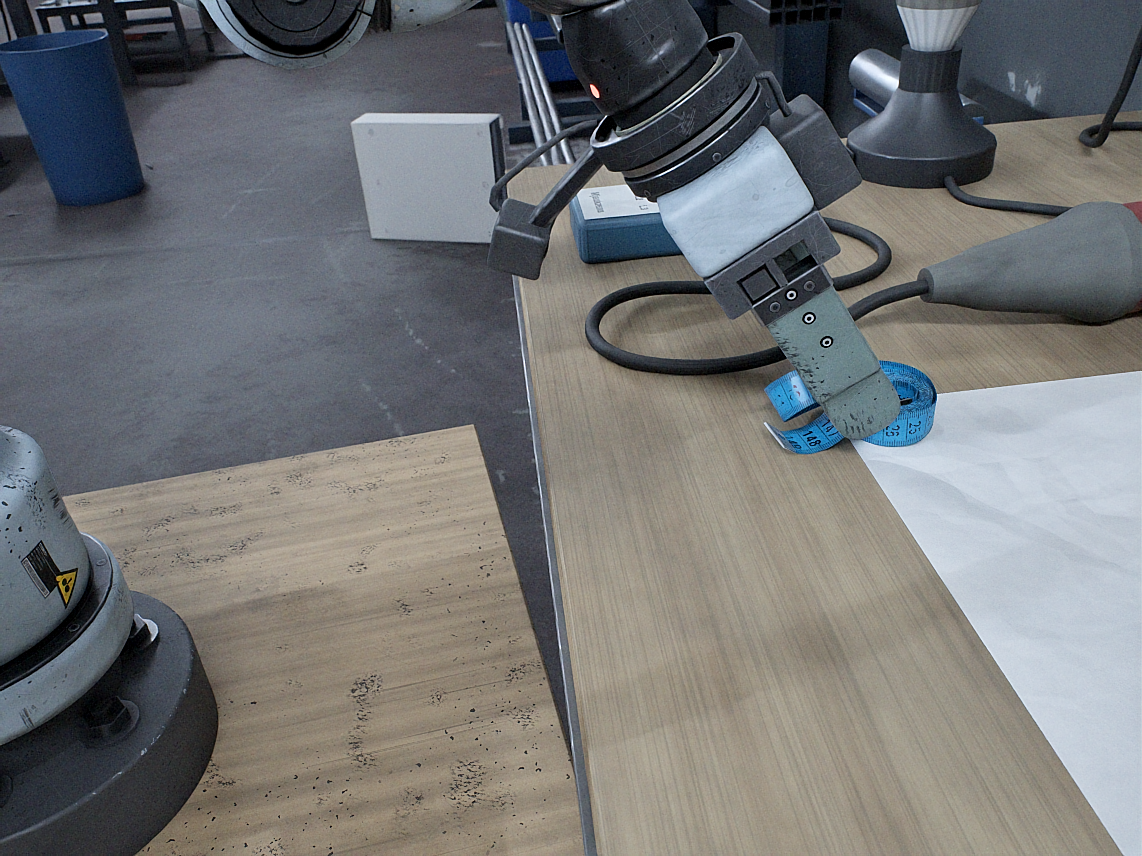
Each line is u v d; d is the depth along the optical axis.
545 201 0.404
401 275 2.586
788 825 0.279
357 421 1.962
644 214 0.621
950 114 0.712
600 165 0.391
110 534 0.621
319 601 0.554
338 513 0.625
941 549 0.375
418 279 2.556
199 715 0.454
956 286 0.493
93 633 0.402
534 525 1.637
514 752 0.456
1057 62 1.066
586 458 0.444
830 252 0.360
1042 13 1.085
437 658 0.510
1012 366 0.489
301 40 0.301
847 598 0.356
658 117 0.348
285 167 3.496
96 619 0.405
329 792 0.444
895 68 1.088
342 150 3.635
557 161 2.107
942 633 0.338
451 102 4.154
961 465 0.420
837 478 0.418
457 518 0.612
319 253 2.759
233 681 0.506
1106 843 0.268
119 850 0.415
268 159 3.597
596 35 0.345
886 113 0.735
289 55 0.320
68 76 3.046
